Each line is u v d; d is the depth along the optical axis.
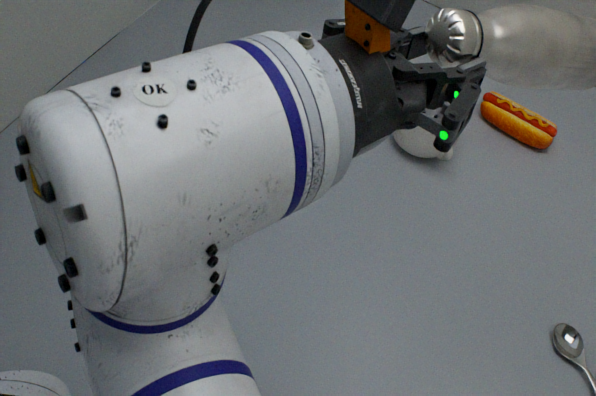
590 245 0.856
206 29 1.221
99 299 0.238
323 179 0.306
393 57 0.391
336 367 0.785
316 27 1.196
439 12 0.419
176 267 0.261
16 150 1.068
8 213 0.982
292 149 0.279
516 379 0.751
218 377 0.298
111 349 0.304
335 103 0.300
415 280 0.851
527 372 0.755
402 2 0.313
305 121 0.283
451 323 0.807
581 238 0.865
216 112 0.255
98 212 0.218
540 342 0.777
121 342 0.300
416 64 0.381
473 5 1.138
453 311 0.817
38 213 0.270
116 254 0.227
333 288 0.855
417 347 0.792
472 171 0.955
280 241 0.908
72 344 0.832
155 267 0.247
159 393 0.284
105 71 1.173
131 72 0.260
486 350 0.779
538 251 0.859
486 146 0.983
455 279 0.846
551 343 0.775
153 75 0.257
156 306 0.281
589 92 1.038
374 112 0.334
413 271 0.859
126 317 0.286
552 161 0.954
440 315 0.815
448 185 0.943
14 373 0.502
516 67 0.450
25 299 0.881
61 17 1.097
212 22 1.233
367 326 0.816
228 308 0.849
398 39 0.406
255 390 0.318
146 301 0.276
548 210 0.899
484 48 0.427
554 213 0.895
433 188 0.942
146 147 0.233
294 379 0.781
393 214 0.920
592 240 0.861
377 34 0.329
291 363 0.794
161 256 0.245
